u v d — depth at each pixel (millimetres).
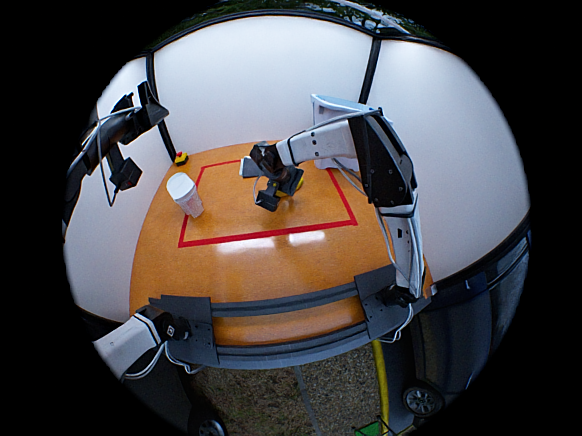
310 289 400
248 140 803
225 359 235
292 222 516
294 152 263
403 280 234
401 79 310
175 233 448
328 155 217
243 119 673
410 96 328
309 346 286
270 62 405
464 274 244
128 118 63
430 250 443
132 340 66
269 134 801
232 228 484
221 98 519
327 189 621
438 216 394
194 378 555
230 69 385
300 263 440
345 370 776
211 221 492
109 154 60
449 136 246
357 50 329
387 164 138
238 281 393
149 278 335
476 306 235
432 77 153
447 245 354
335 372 768
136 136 105
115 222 256
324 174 677
